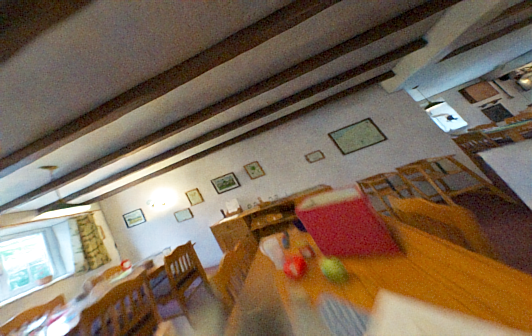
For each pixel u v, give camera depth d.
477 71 3.185
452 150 1.917
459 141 2.258
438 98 4.000
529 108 2.577
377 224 0.499
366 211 0.509
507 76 3.590
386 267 0.455
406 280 0.392
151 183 2.742
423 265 0.417
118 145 1.413
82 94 0.842
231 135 2.111
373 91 2.150
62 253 2.378
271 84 1.230
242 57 0.967
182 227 2.552
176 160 2.303
